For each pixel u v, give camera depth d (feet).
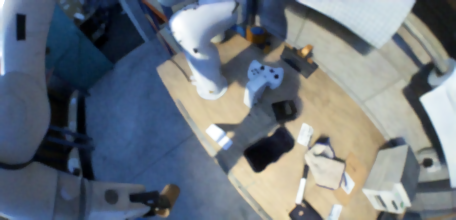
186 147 4.038
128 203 0.367
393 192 0.482
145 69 5.782
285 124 1.323
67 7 4.084
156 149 4.024
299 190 0.982
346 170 1.020
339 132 1.235
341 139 1.183
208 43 0.855
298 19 1.470
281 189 1.036
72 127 3.386
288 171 1.107
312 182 1.028
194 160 3.843
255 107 1.446
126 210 0.337
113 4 14.953
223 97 1.523
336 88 1.503
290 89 1.527
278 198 1.010
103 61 5.412
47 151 2.188
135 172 3.646
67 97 4.665
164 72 1.768
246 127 1.350
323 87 1.519
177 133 4.262
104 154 3.908
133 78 5.588
